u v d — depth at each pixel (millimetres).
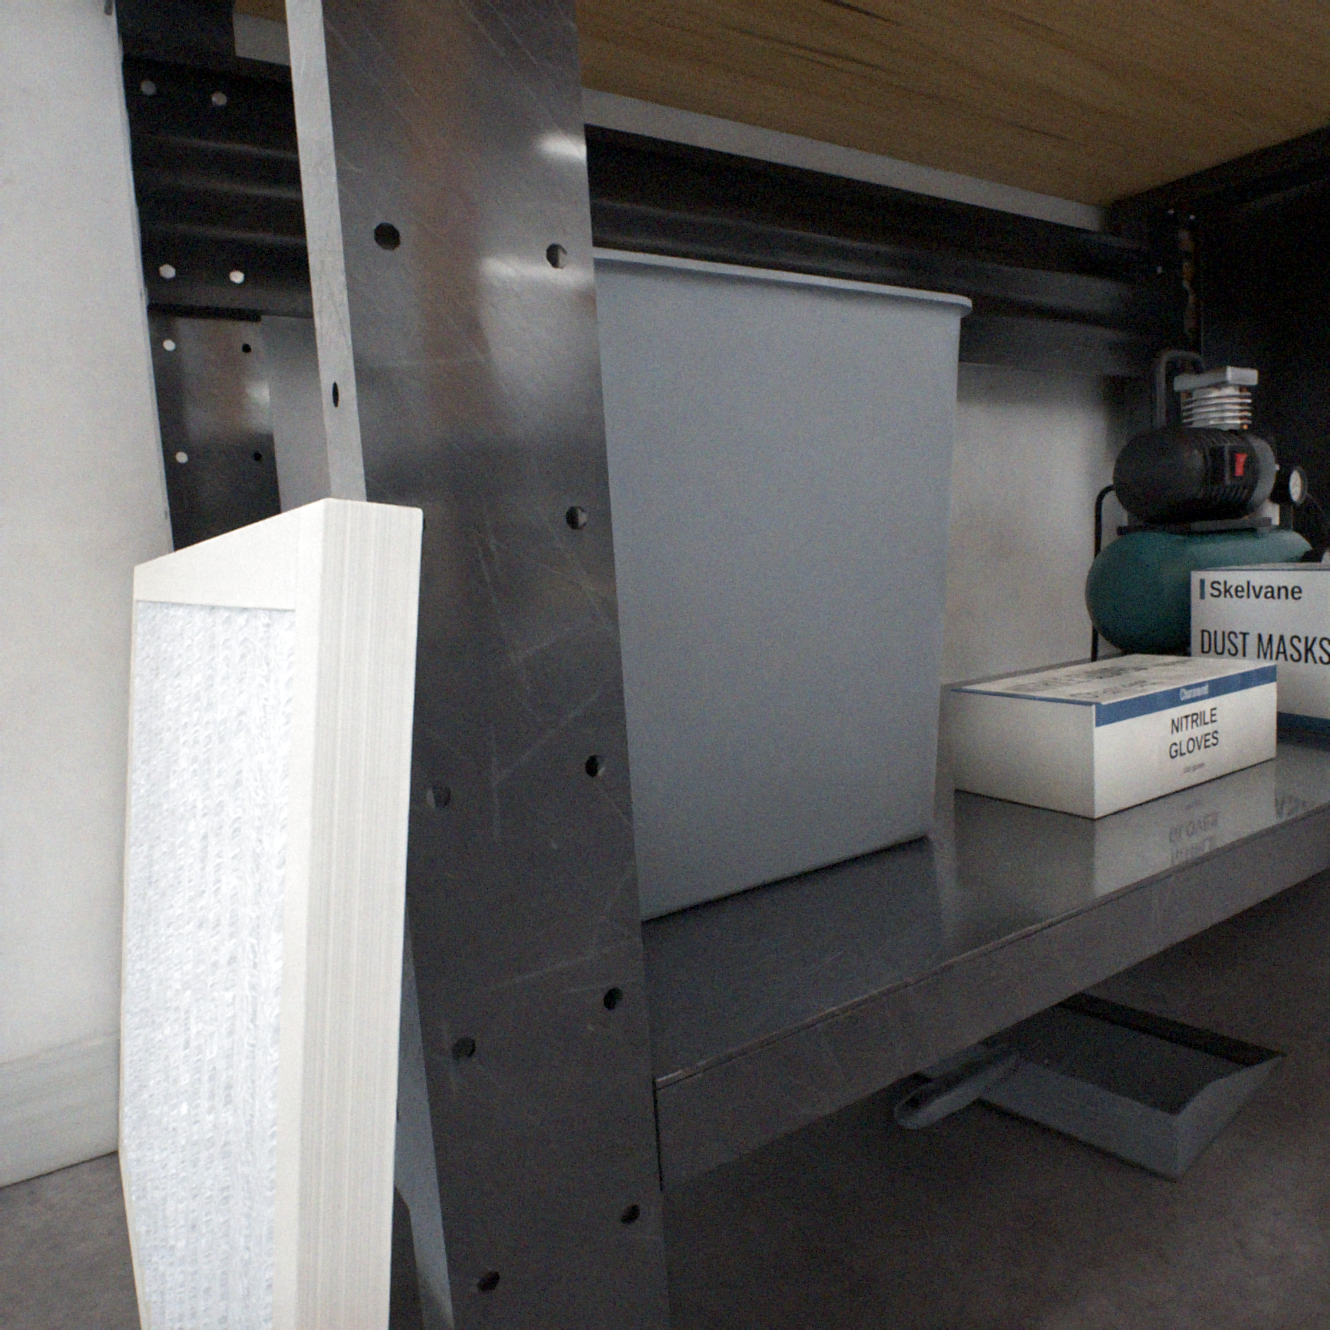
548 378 283
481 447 273
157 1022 493
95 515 703
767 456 463
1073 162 1138
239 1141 294
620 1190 315
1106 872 488
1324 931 975
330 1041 215
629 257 404
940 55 864
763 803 489
